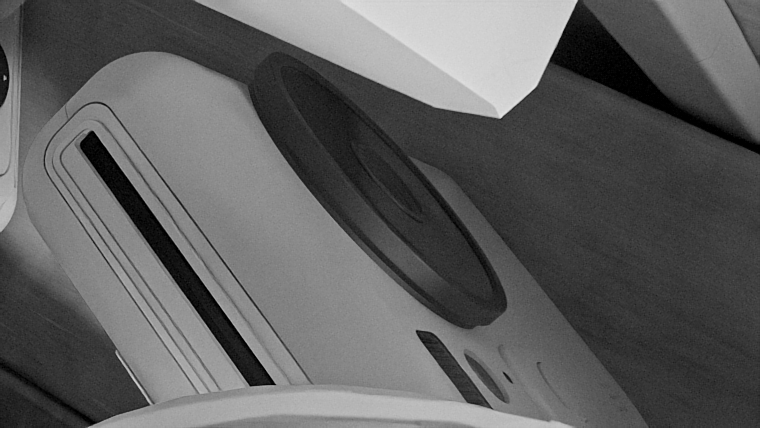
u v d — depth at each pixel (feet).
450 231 0.746
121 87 0.645
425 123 0.998
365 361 0.588
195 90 0.645
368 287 0.614
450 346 0.648
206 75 0.659
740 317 0.893
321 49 0.291
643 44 0.769
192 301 0.624
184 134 0.632
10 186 1.095
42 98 1.143
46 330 1.126
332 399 0.244
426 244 0.681
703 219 0.908
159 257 0.631
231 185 0.621
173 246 0.640
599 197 0.940
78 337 1.113
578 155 0.948
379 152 0.750
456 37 0.245
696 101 0.887
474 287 0.696
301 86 0.718
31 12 1.154
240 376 0.605
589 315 0.937
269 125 0.669
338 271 0.610
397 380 0.586
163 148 0.631
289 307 0.600
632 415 0.870
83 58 1.129
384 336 0.597
